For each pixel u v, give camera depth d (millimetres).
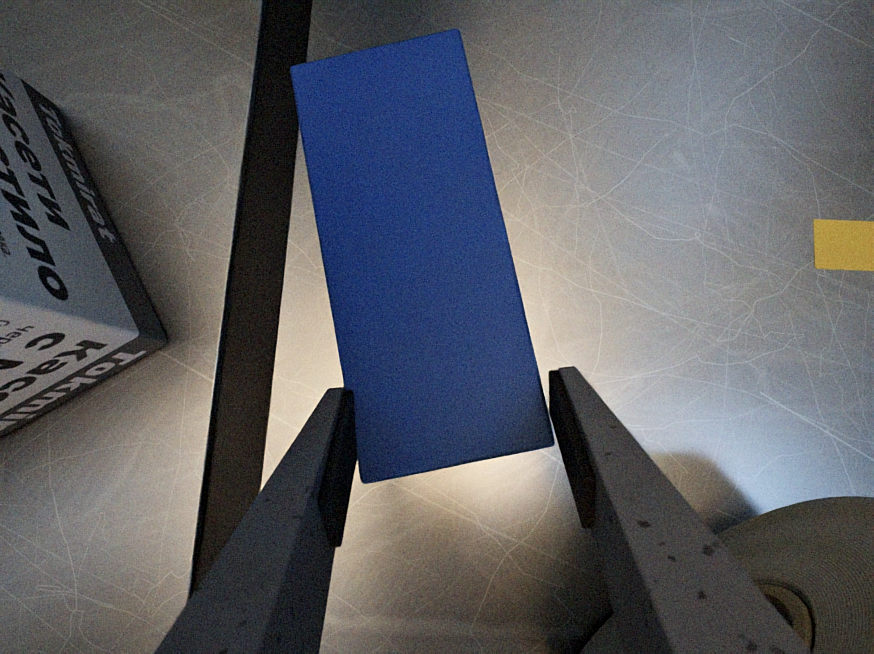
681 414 178
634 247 188
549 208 192
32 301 134
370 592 177
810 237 184
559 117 197
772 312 181
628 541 74
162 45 212
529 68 200
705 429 177
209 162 203
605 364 182
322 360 189
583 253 189
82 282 160
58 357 162
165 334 194
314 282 194
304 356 190
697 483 175
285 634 74
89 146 208
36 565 185
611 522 83
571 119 196
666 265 186
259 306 197
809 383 177
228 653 66
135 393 192
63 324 147
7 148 161
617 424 98
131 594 182
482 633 173
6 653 182
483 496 179
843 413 175
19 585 185
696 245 186
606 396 181
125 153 206
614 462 89
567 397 111
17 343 144
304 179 200
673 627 63
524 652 171
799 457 174
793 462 174
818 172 187
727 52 196
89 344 164
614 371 182
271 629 70
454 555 177
